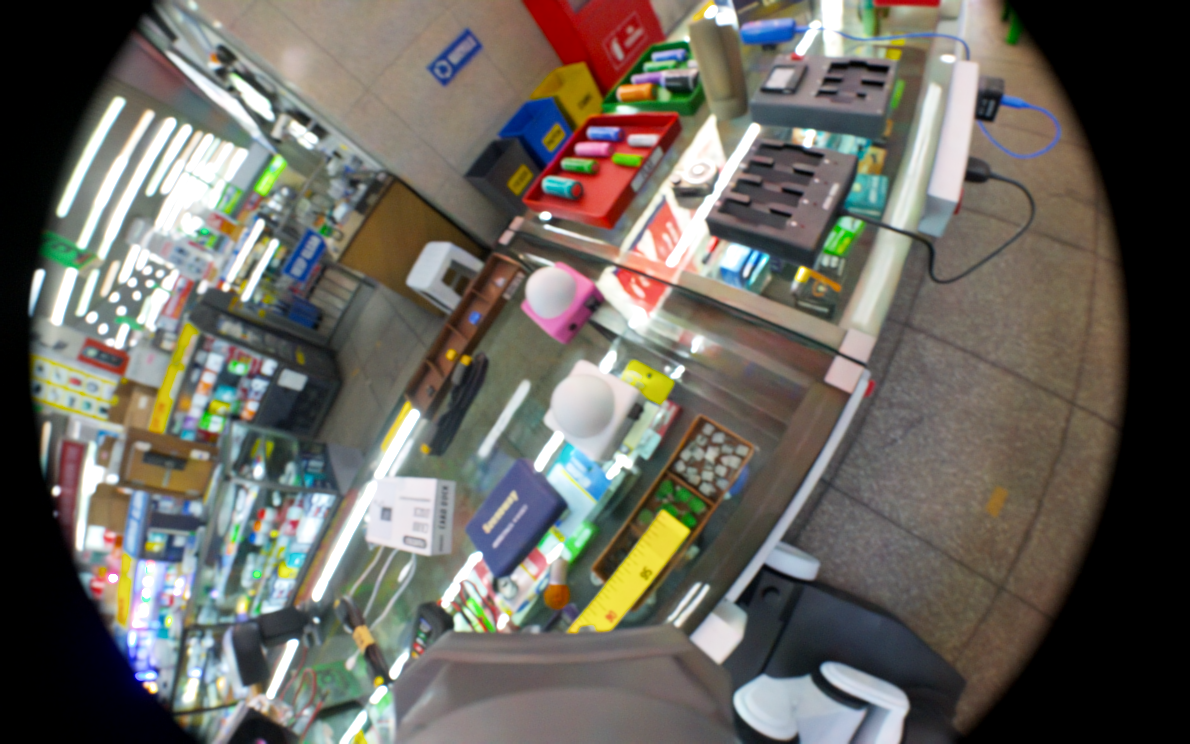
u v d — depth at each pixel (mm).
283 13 858
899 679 485
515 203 1753
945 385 786
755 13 419
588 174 469
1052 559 456
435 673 85
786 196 276
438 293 1697
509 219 2086
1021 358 667
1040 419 590
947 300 849
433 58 1352
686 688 70
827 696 461
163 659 1079
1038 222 708
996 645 460
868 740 391
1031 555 495
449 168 1686
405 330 2502
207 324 1944
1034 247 705
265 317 2765
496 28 1459
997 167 831
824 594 663
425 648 291
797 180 277
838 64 286
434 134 1546
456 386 401
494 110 1692
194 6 647
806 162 279
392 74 1273
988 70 911
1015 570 508
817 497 888
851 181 249
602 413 267
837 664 527
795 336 262
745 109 362
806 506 895
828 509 858
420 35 1256
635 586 243
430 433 389
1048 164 706
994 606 505
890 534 739
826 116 281
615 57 1730
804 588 689
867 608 610
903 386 858
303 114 1405
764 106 320
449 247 1687
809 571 704
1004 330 718
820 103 279
